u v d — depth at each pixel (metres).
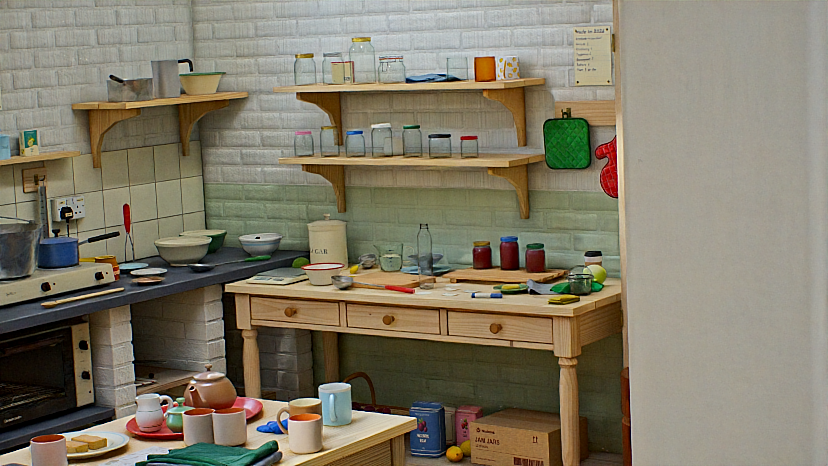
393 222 6.608
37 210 6.384
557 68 6.096
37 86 6.377
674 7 1.912
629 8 1.945
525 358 6.339
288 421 3.921
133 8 6.790
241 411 4.001
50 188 6.435
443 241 6.482
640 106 1.953
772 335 1.896
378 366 6.745
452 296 5.815
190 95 6.821
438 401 6.596
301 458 3.876
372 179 6.640
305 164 6.507
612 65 5.967
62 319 5.702
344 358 6.840
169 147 6.972
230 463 3.772
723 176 1.905
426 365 6.607
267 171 6.945
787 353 1.888
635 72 1.951
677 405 1.977
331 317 6.091
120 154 6.739
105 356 5.989
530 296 5.740
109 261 6.268
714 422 1.952
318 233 6.537
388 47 6.512
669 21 1.918
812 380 1.876
